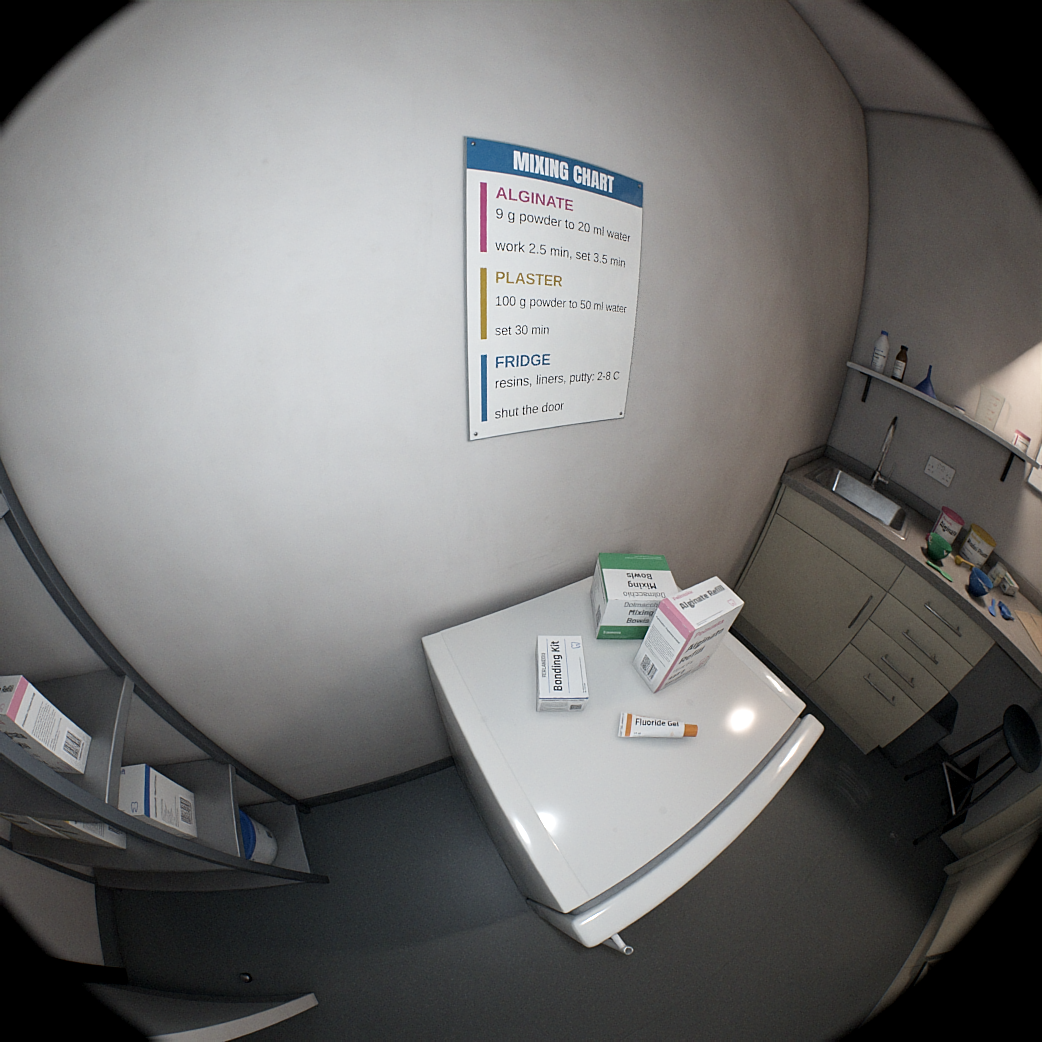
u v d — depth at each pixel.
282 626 0.532
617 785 0.408
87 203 0.126
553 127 0.308
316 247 0.302
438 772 1.106
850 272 0.785
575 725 0.497
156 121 0.116
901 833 0.477
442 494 0.547
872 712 0.835
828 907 0.402
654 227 0.448
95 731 0.283
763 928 0.450
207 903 0.495
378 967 0.477
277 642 0.543
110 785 0.231
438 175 0.307
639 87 0.287
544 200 0.368
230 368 0.326
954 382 0.640
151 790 0.383
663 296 0.528
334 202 0.281
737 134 0.374
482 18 0.172
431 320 0.408
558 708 0.511
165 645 0.436
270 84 0.157
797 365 0.853
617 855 0.321
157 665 0.441
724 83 0.292
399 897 0.701
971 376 0.553
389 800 0.997
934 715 0.700
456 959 0.532
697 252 0.504
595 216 0.404
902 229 0.576
